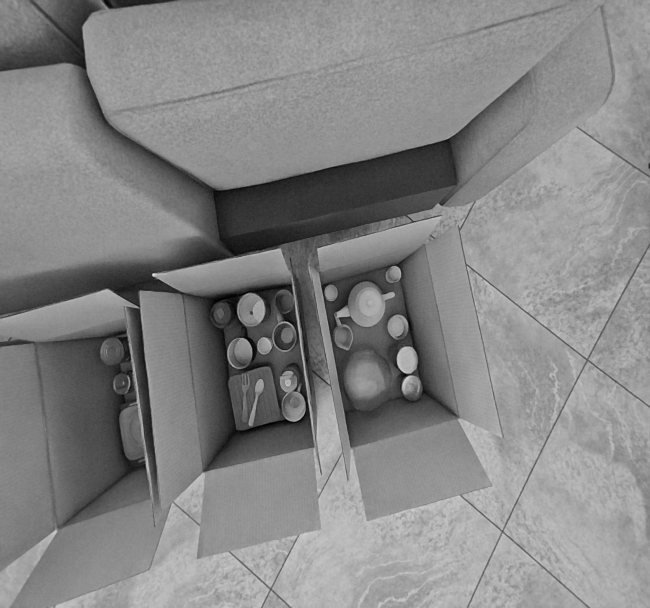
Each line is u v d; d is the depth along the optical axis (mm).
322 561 1103
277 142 543
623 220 1179
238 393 1071
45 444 815
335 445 1127
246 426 1066
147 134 430
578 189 1186
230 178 700
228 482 798
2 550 703
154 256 799
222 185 755
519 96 607
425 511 1115
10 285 773
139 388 687
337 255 764
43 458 805
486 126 713
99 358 1042
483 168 775
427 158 883
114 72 380
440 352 879
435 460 758
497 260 1169
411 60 415
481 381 709
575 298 1162
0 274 691
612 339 1153
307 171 794
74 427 903
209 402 922
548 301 1161
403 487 727
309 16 391
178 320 807
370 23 396
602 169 1191
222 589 1097
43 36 394
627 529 1115
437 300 836
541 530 1113
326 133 557
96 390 1005
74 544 764
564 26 425
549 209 1181
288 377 966
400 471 755
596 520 1116
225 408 1048
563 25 423
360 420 1007
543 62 582
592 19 586
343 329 1140
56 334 823
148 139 444
